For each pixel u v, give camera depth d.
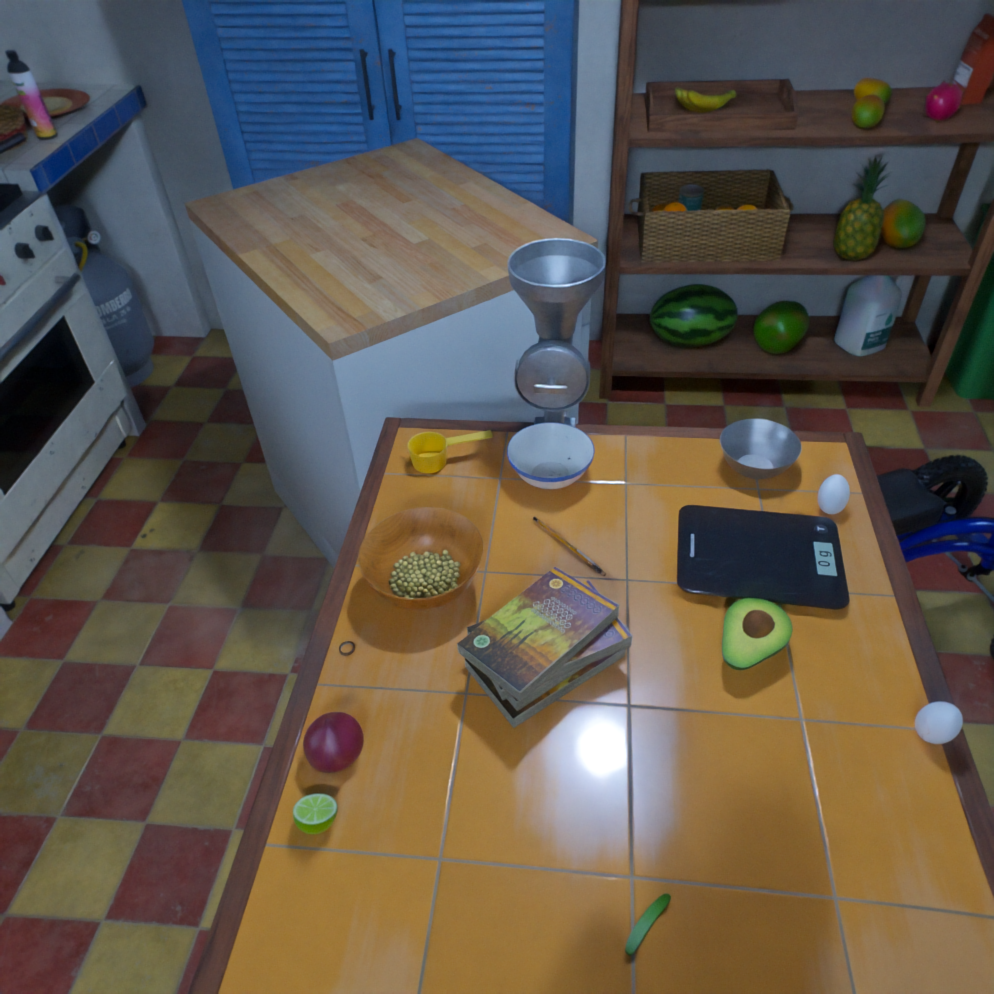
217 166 2.895
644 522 1.228
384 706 1.014
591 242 1.778
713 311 2.782
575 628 0.992
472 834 0.895
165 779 1.924
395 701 1.018
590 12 2.458
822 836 0.882
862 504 1.239
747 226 2.493
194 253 3.134
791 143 2.286
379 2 2.100
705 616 1.096
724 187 2.708
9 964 1.660
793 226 2.721
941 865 0.858
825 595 1.093
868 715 0.983
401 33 2.142
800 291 2.983
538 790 0.928
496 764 0.953
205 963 0.815
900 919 0.822
